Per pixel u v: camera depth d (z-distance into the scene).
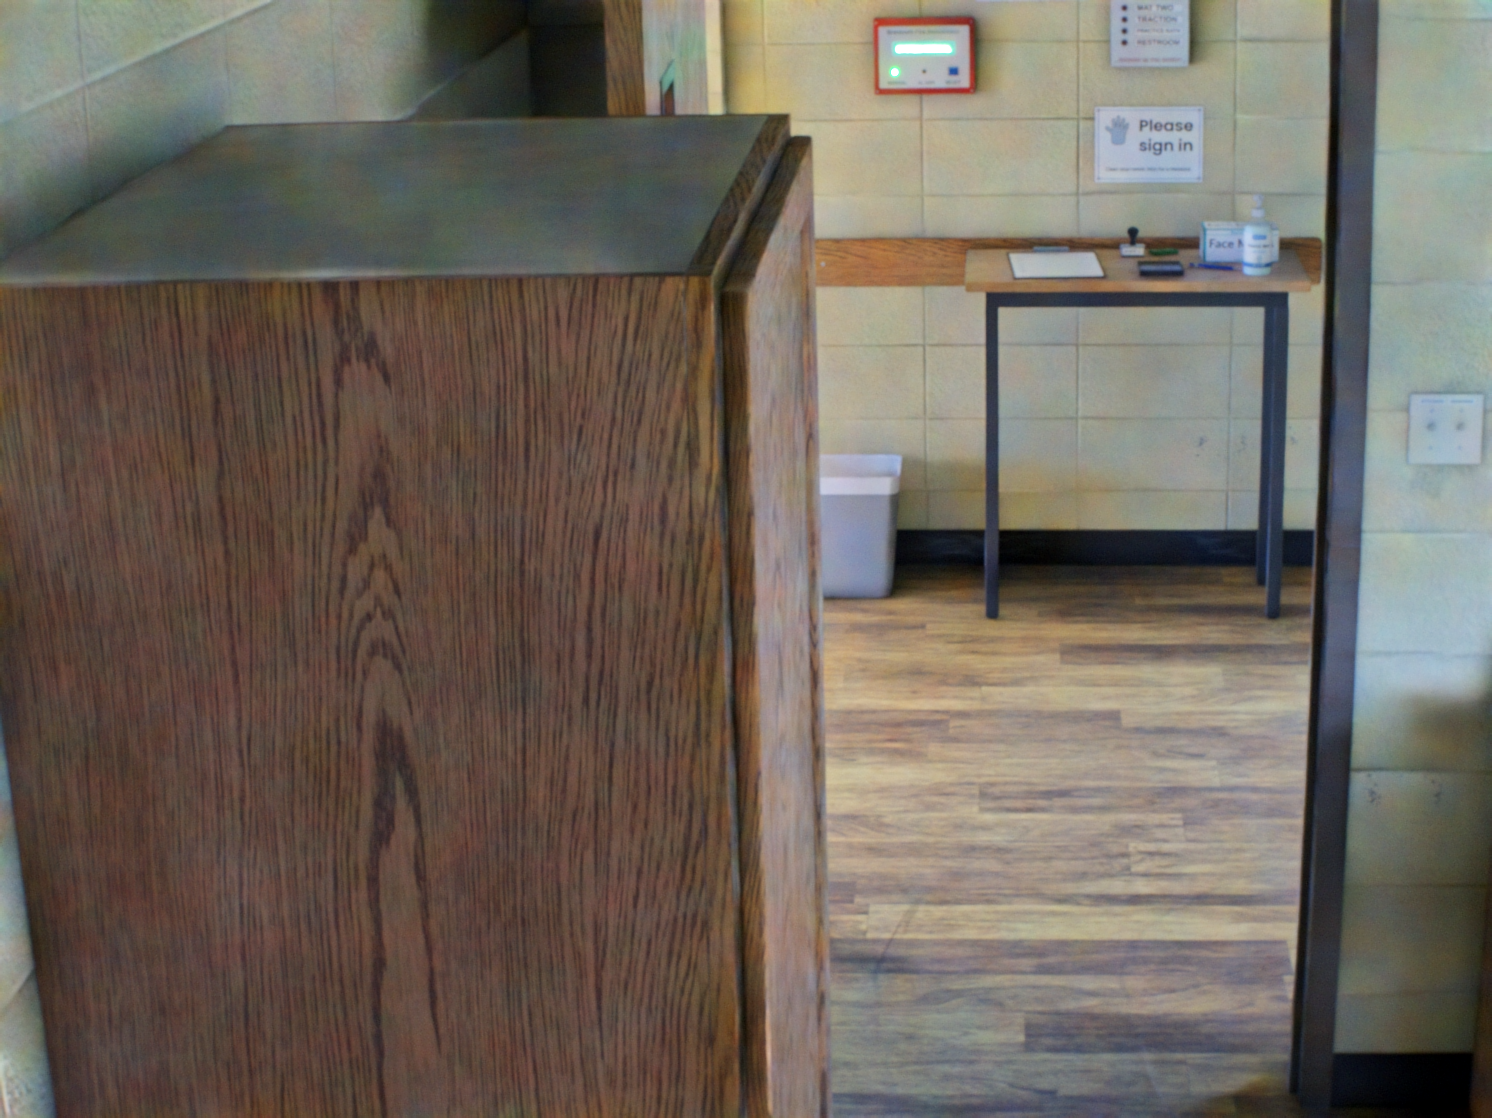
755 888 1.907
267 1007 1.945
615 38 3.035
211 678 1.866
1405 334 4.082
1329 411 4.168
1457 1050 4.455
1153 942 5.127
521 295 1.761
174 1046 1.963
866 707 6.358
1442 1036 4.449
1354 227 4.026
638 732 1.851
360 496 1.814
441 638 1.842
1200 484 7.229
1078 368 7.158
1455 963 4.405
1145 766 5.963
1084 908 5.281
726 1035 1.919
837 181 7.057
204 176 2.185
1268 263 6.603
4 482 1.834
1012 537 7.318
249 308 1.780
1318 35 6.825
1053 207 7.028
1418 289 4.059
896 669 6.596
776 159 2.255
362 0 2.985
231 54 2.470
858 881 5.435
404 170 2.175
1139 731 6.162
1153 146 6.951
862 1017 4.875
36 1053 1.957
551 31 4.051
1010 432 7.230
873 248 7.021
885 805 5.800
